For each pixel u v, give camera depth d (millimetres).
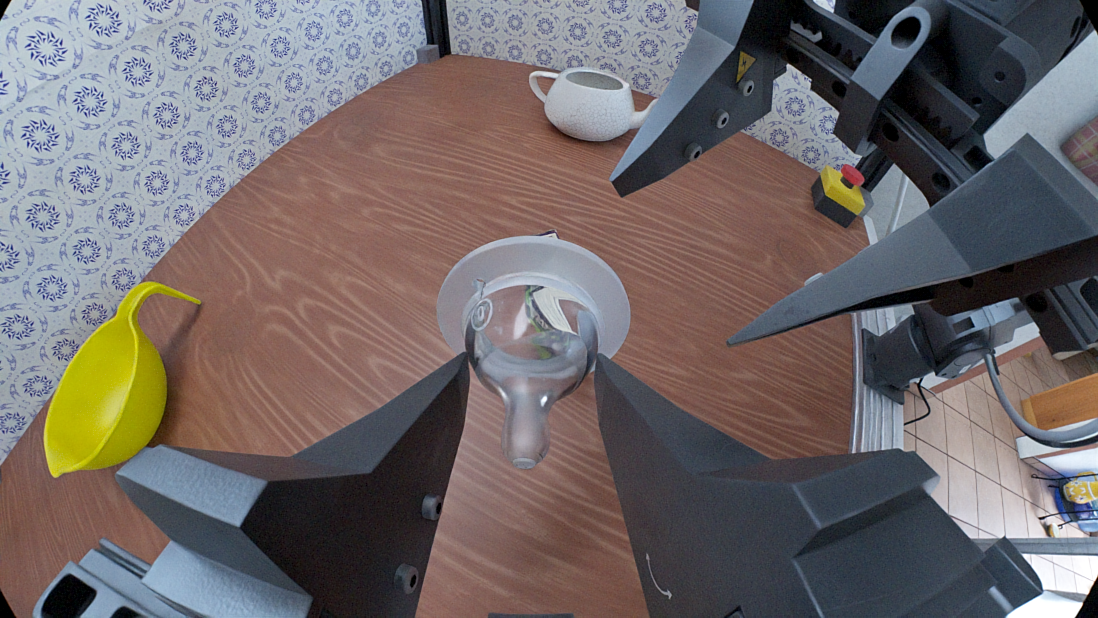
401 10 501
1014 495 772
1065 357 1234
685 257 338
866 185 409
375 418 60
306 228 343
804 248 362
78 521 127
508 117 473
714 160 446
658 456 58
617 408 79
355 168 403
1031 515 686
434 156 414
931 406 1123
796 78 384
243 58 305
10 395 134
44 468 138
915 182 63
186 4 194
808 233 379
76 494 139
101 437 162
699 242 351
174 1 180
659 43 464
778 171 455
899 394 229
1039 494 733
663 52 474
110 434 132
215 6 226
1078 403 683
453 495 214
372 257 321
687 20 407
